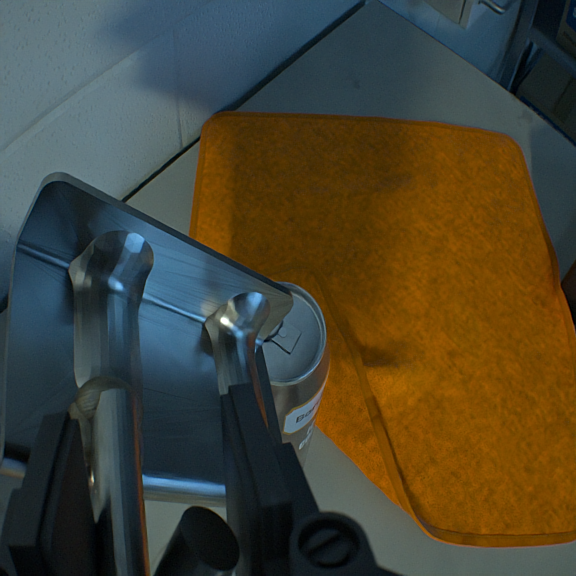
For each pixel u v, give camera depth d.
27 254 0.142
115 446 0.118
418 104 0.532
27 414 0.118
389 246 0.435
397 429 0.357
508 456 0.354
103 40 0.348
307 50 0.580
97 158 0.400
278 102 0.513
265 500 0.077
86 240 0.147
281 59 0.546
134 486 0.116
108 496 0.112
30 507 0.075
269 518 0.076
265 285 0.183
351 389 0.352
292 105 0.513
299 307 0.243
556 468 0.352
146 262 0.157
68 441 0.095
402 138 0.500
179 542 0.087
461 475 0.345
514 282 0.429
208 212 0.435
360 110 0.519
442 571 0.316
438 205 0.462
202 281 0.172
